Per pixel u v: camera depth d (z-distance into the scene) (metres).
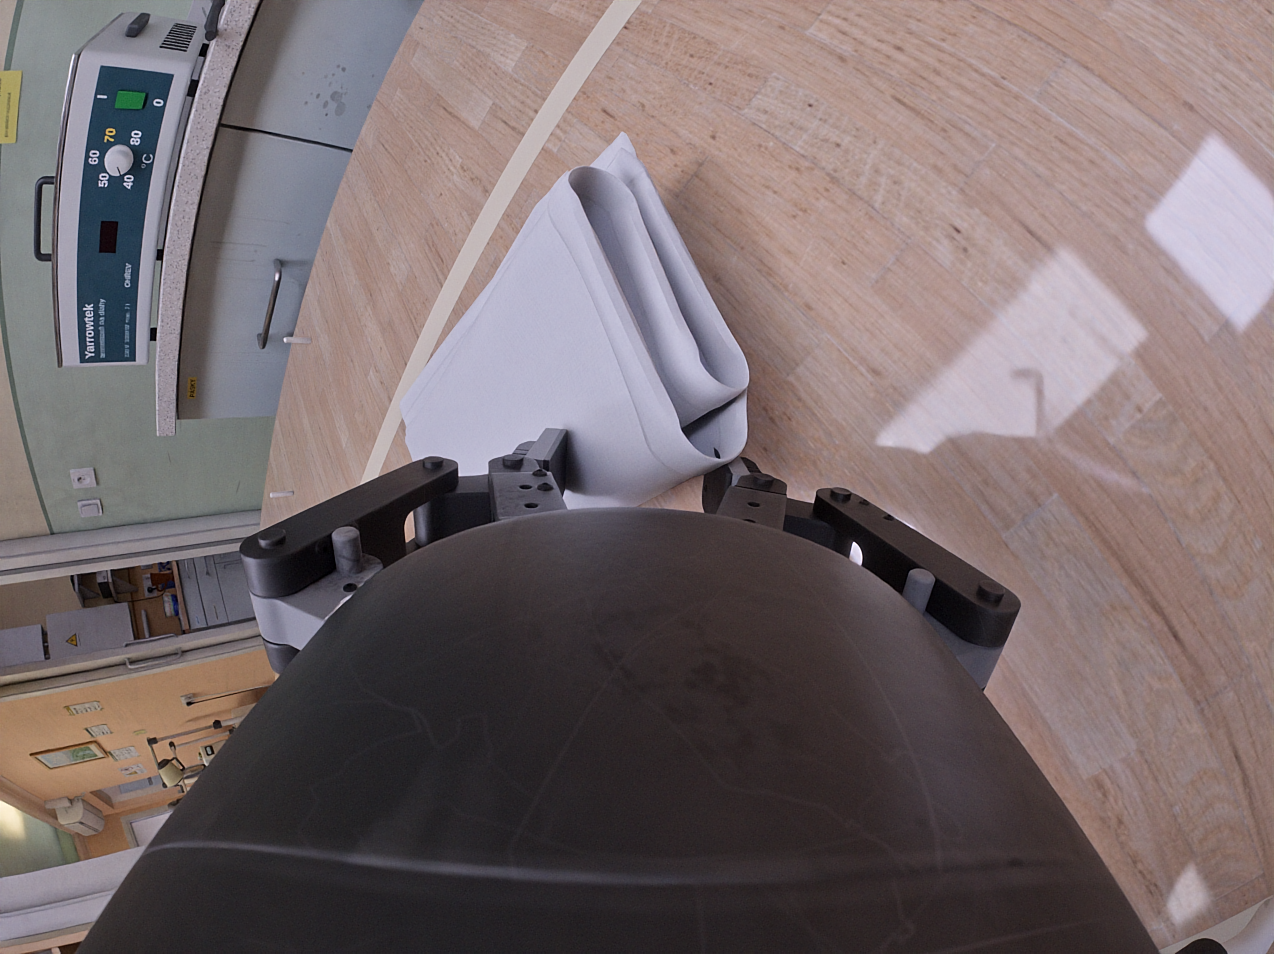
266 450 1.520
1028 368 0.133
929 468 0.156
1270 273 0.077
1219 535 0.096
